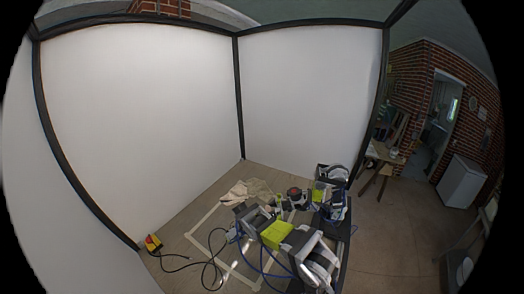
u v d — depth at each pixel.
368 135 0.590
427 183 1.473
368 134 0.587
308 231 0.244
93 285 0.075
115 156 0.390
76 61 0.186
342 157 0.745
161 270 0.409
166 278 0.382
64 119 0.202
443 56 0.642
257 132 1.021
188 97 0.629
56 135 0.181
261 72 0.795
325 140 0.765
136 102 0.425
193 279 0.401
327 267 0.187
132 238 0.461
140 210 0.503
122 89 0.365
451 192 0.815
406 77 1.500
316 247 0.240
